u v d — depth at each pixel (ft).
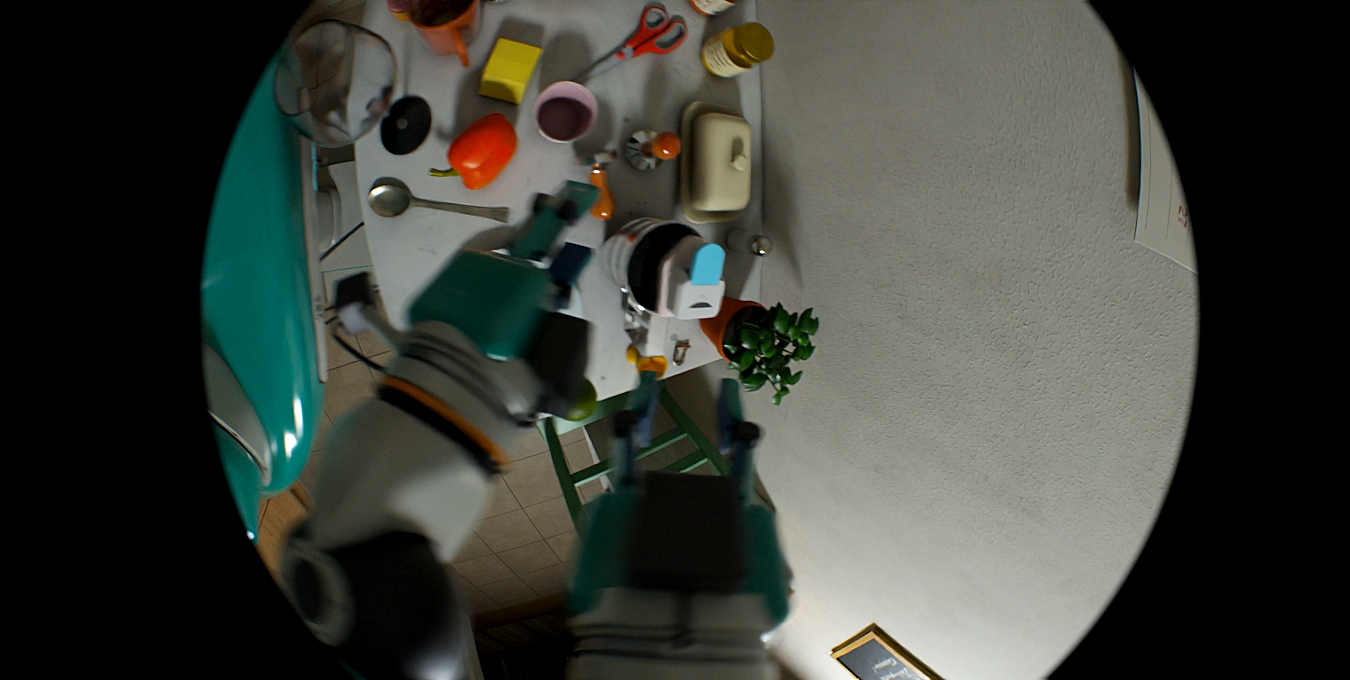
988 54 0.596
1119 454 0.415
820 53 1.199
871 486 1.605
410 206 0.946
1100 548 0.374
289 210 0.341
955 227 0.978
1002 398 0.910
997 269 0.865
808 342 1.472
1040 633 0.467
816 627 2.368
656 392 0.654
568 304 0.687
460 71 0.848
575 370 0.409
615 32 1.102
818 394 1.874
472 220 1.119
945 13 0.640
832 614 2.100
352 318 0.347
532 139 1.133
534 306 0.388
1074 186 0.520
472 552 4.130
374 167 0.793
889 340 1.374
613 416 0.528
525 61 0.905
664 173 1.499
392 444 0.200
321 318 0.539
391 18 0.542
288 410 0.395
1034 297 0.752
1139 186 0.288
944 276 1.071
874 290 1.391
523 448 4.156
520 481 4.286
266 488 0.299
